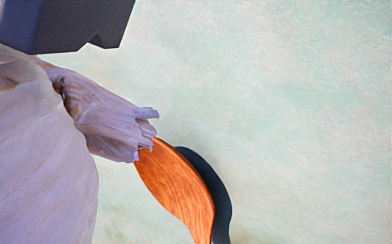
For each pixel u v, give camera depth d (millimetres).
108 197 390
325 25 258
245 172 318
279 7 266
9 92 55
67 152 61
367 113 265
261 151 306
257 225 329
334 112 274
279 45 274
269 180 311
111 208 394
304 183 300
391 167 270
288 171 302
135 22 315
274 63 280
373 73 255
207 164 330
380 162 272
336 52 260
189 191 343
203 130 321
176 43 306
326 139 282
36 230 53
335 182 290
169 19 302
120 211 390
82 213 59
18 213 52
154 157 337
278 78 282
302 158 294
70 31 51
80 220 58
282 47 274
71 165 60
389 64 250
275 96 287
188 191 344
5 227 51
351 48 256
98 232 413
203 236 341
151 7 305
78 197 59
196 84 310
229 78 297
